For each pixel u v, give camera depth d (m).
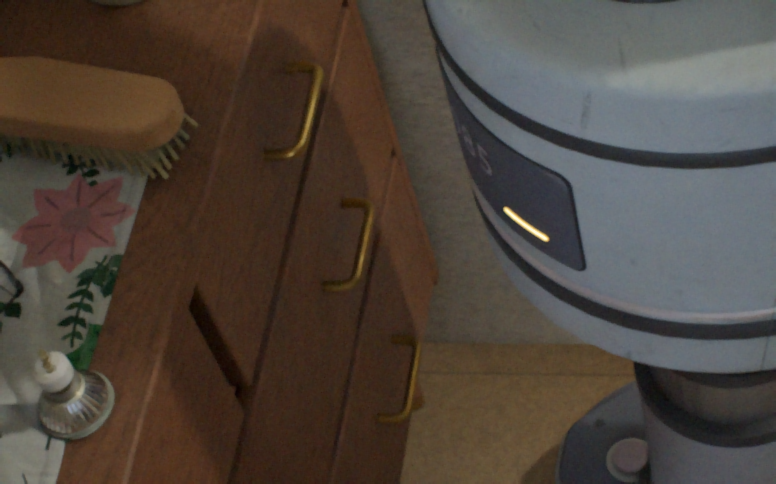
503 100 0.839
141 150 1.020
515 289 1.781
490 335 1.866
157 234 1.014
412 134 1.585
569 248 0.906
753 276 0.873
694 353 0.942
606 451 1.483
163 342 0.959
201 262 1.028
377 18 1.456
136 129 1.008
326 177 1.304
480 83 0.850
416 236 1.613
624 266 0.892
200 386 1.025
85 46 1.145
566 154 0.834
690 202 0.826
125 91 1.032
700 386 1.163
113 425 0.927
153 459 0.949
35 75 1.061
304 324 1.244
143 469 0.924
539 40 0.800
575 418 1.792
